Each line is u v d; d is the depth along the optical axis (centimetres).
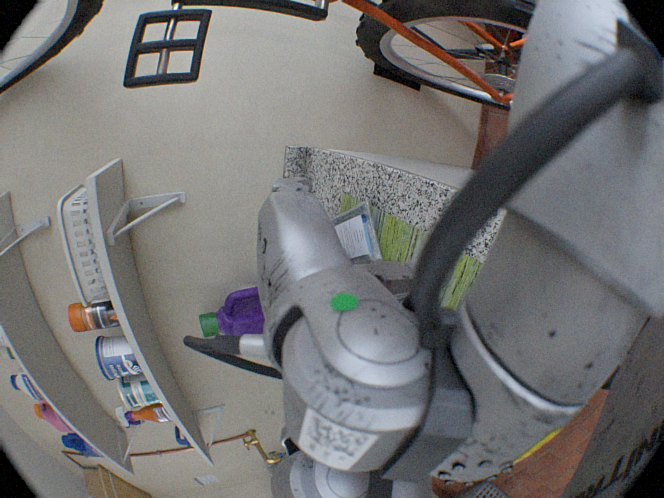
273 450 123.8
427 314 5.4
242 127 51.0
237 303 63.2
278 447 124.6
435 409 5.3
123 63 29.2
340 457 6.3
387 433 5.4
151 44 14.7
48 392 24.7
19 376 20.7
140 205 44.3
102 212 27.0
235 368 79.4
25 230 26.2
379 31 33.1
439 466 5.5
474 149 99.7
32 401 29.9
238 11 36.3
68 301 40.0
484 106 91.1
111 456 40.0
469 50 41.6
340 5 45.7
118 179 36.7
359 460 6.3
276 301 10.1
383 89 64.4
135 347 35.8
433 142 83.8
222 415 86.6
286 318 11.2
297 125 57.4
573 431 59.2
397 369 6.3
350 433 5.5
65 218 24.4
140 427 65.9
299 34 46.0
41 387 22.4
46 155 26.0
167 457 80.5
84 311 35.8
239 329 57.7
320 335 7.5
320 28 47.3
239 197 57.9
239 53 42.2
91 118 30.6
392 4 24.1
